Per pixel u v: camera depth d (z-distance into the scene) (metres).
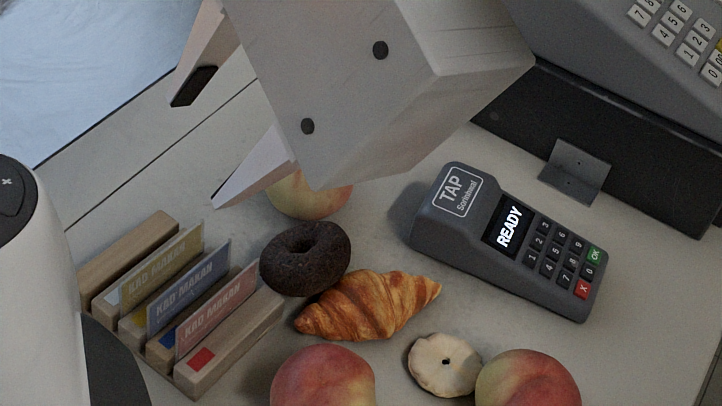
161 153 0.899
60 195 0.843
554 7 0.875
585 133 0.924
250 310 0.752
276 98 0.340
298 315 0.766
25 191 0.329
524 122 0.958
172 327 0.730
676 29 0.882
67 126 0.905
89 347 0.336
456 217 0.819
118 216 0.835
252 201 0.872
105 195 0.850
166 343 0.718
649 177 0.911
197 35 0.402
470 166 0.870
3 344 0.302
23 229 0.316
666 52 0.861
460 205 0.830
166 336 0.723
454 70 0.286
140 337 0.720
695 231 0.917
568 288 0.815
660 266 0.892
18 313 0.309
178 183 0.874
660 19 0.885
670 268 0.892
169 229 0.799
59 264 0.336
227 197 0.406
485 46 0.301
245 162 0.389
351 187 0.845
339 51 0.312
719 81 0.862
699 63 0.872
